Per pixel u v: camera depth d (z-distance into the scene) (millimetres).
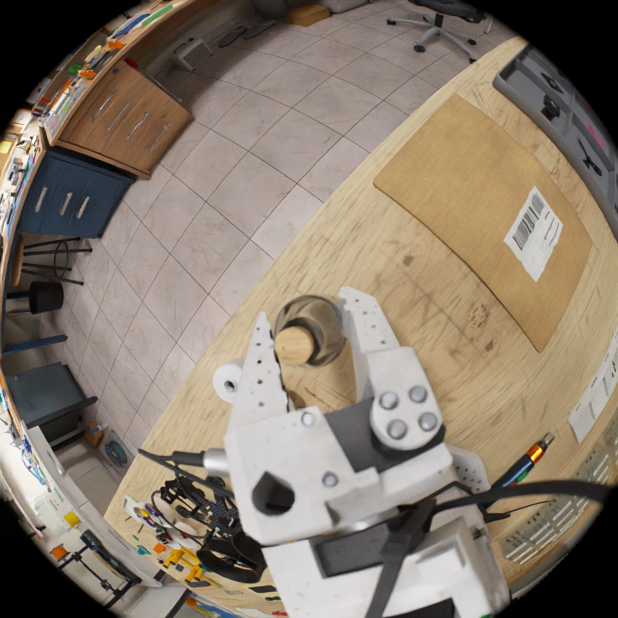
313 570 52
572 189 142
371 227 193
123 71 494
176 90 1108
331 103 969
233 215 1108
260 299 215
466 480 180
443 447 70
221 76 1046
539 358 172
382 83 904
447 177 172
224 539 188
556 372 168
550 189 148
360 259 197
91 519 715
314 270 205
